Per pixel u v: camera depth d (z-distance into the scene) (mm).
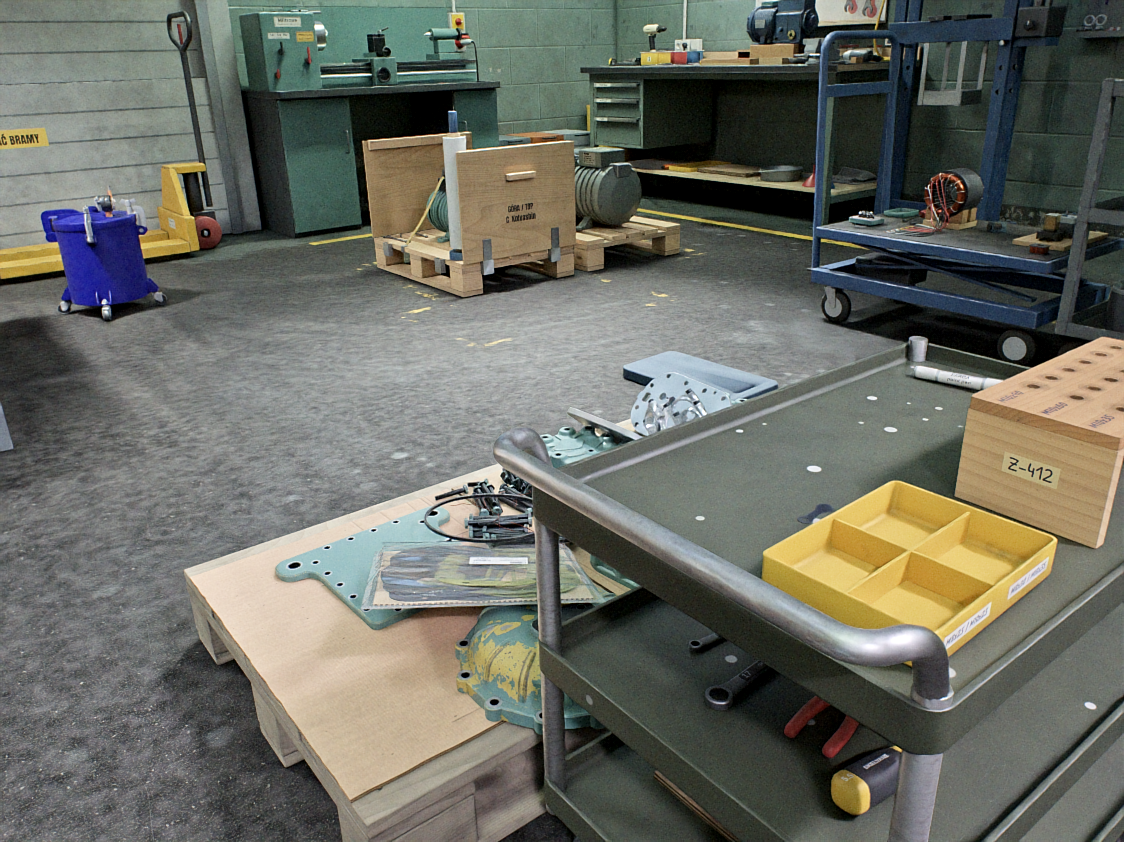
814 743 829
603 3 6654
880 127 5256
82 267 3515
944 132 4958
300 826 1180
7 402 2719
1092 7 4220
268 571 1491
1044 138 4551
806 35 5092
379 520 1646
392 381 2801
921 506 817
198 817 1199
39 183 4641
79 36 4609
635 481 922
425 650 1281
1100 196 4412
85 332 3416
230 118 5131
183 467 2244
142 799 1231
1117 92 2334
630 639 983
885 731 591
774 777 791
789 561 748
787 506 863
